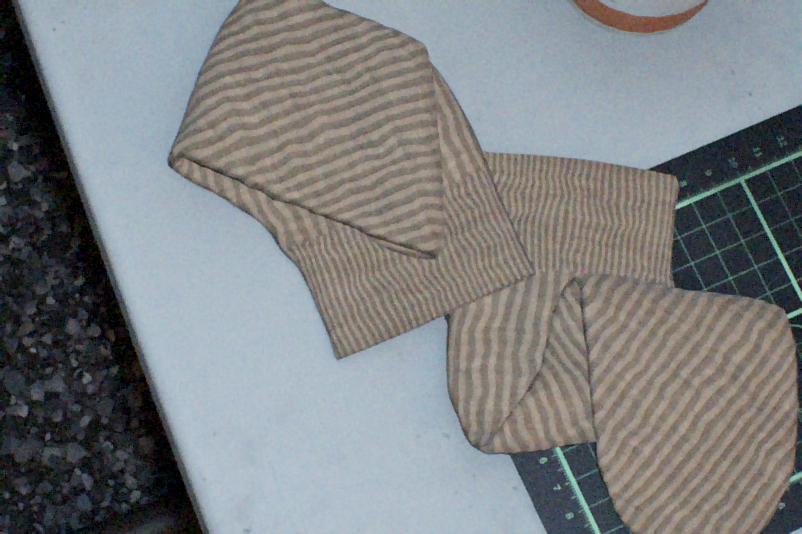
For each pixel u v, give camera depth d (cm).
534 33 72.1
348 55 69.3
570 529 66.7
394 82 68.8
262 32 69.3
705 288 69.5
